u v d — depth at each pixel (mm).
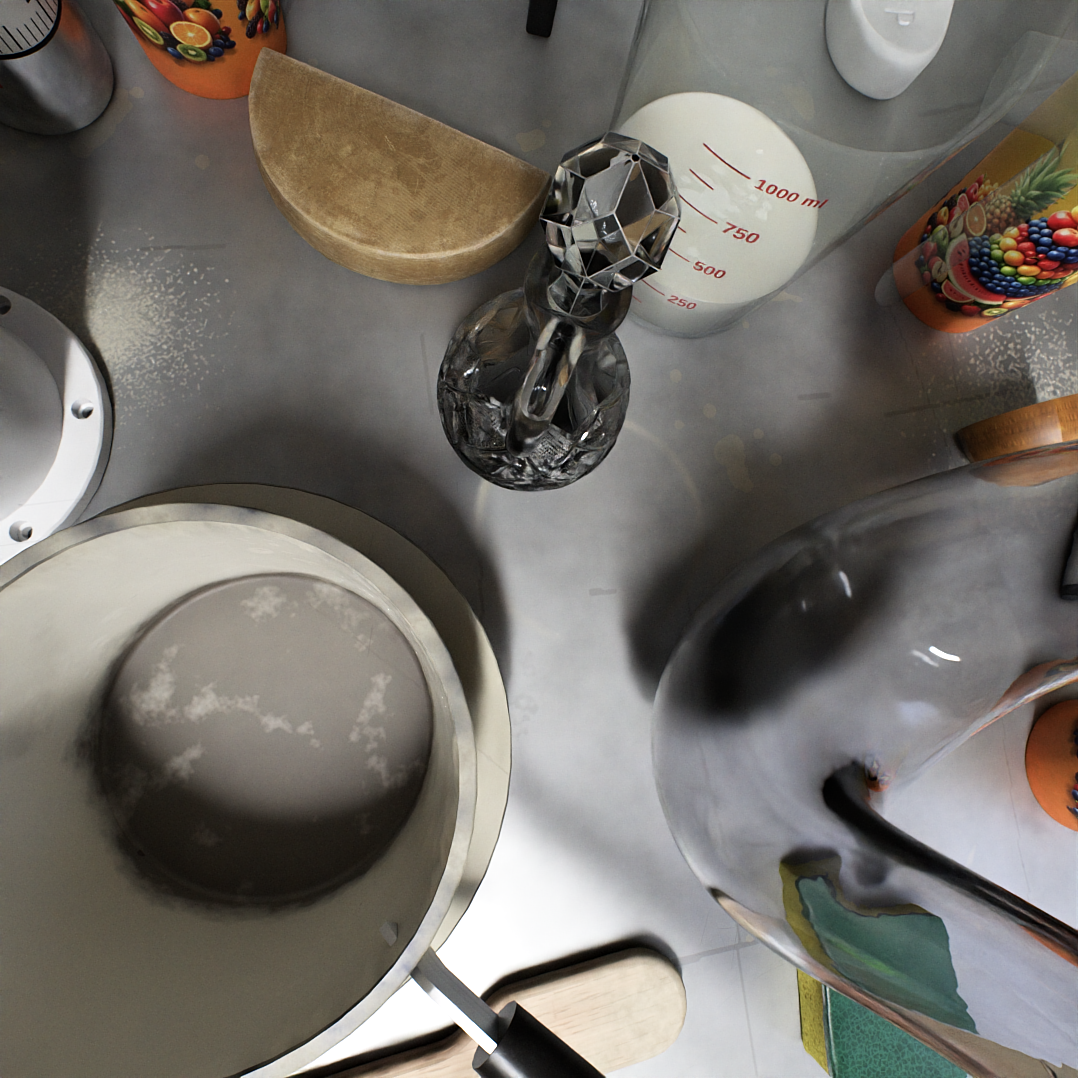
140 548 208
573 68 342
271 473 297
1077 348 367
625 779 305
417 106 327
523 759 299
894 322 352
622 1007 283
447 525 306
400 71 328
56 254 295
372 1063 272
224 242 306
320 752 283
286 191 286
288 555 237
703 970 300
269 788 279
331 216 286
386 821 284
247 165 311
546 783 299
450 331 317
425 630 195
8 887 208
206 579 270
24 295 291
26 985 194
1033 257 286
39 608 203
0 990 189
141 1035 193
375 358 310
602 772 304
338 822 281
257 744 280
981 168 297
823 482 336
